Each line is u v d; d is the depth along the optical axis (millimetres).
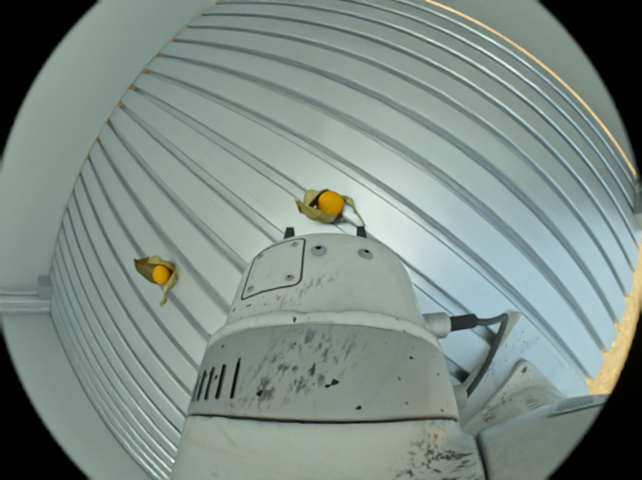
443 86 172
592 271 124
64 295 266
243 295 81
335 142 186
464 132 166
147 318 209
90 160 287
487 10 140
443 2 173
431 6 182
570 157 138
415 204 169
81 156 270
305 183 187
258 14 233
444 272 161
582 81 108
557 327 131
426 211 167
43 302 264
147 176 228
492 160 159
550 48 115
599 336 112
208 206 204
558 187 142
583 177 133
